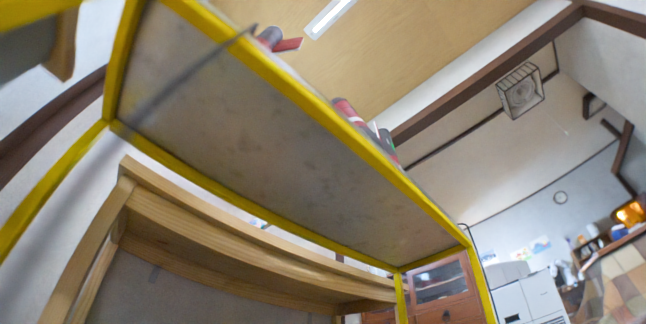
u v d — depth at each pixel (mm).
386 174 418
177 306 724
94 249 318
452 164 3014
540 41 1254
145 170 474
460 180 3257
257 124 376
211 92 333
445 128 2586
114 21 721
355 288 853
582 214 2551
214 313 818
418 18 1695
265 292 1030
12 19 66
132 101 339
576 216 2632
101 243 338
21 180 449
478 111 2381
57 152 608
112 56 254
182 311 726
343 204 530
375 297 907
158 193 499
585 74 1386
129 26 228
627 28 679
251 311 946
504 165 3003
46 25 122
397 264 824
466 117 2454
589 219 2408
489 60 1567
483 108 2346
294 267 706
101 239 339
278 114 362
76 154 270
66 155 255
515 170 3079
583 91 1958
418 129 1955
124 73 299
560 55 1641
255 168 452
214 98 341
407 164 3035
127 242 688
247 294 956
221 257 774
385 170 411
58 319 199
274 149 415
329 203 528
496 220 3917
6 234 138
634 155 2035
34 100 482
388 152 983
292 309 1111
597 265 650
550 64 1826
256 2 1651
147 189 486
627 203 1803
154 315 636
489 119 2395
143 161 938
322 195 507
